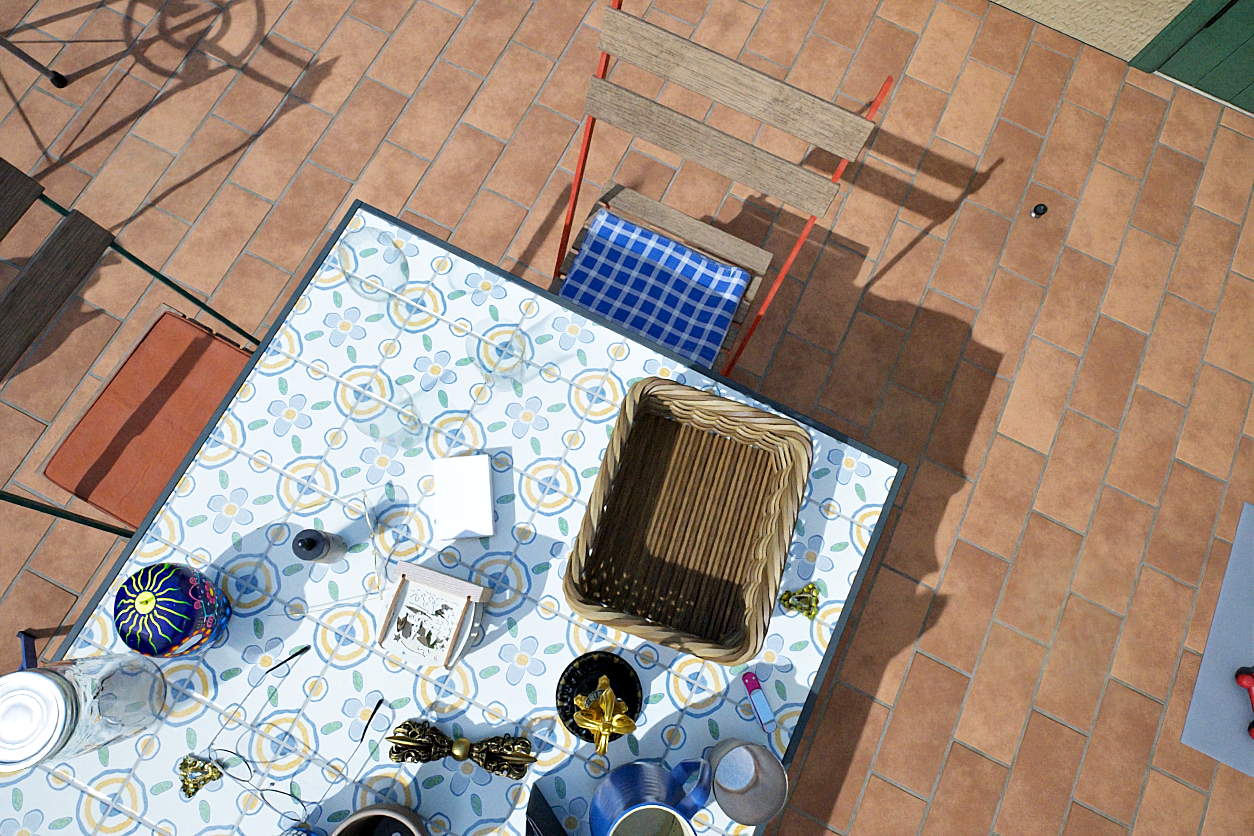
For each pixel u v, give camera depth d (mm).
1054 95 1972
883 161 1896
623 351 949
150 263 1716
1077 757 1573
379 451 900
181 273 1715
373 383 920
